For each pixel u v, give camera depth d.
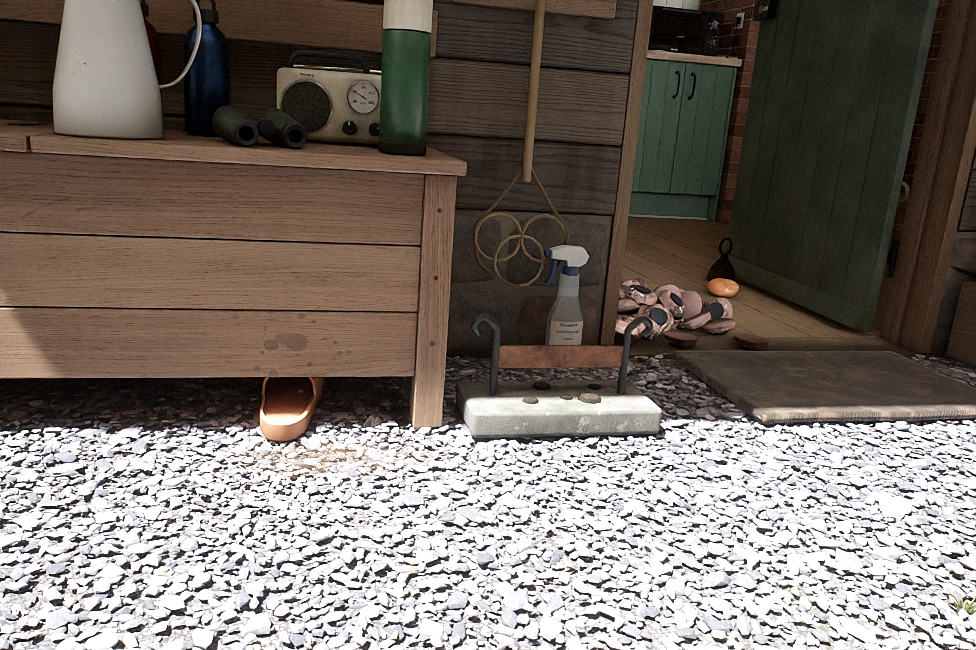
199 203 1.168
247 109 1.533
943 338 2.052
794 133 2.526
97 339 1.188
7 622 0.800
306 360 1.267
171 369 1.224
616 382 1.488
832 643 0.865
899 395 1.657
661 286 2.189
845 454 1.357
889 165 2.090
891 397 1.639
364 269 1.249
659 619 0.880
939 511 1.182
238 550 0.946
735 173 4.526
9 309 1.150
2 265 1.132
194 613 0.832
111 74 1.105
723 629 0.856
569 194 1.722
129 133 1.132
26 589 0.852
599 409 1.346
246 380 1.500
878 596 0.959
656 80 4.332
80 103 1.102
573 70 1.655
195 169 1.155
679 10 4.388
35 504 1.033
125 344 1.199
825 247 2.358
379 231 1.238
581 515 1.088
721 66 4.393
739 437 1.433
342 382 1.539
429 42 1.223
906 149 2.057
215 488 1.083
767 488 1.231
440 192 1.237
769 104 2.676
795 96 2.525
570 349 1.383
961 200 1.950
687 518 1.106
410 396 1.490
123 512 1.031
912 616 0.915
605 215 1.773
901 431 1.512
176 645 0.774
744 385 1.623
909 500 1.191
